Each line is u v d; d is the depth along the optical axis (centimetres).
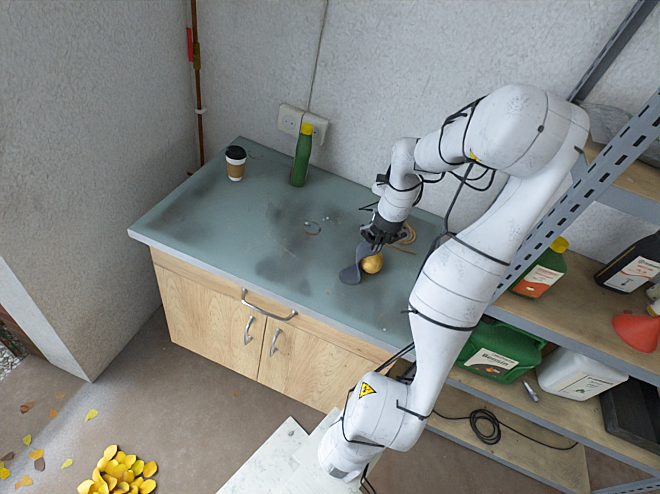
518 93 36.3
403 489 144.7
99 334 137.8
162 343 163.4
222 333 127.4
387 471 147.8
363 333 90.1
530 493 153.8
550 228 75.5
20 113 78.2
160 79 114.0
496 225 42.4
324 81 112.5
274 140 133.5
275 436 146.6
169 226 99.9
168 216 102.3
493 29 89.2
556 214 73.1
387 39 98.8
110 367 152.0
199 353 147.5
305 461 72.4
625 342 97.0
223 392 154.9
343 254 106.9
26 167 84.3
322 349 110.2
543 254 89.9
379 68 104.4
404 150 67.7
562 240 87.7
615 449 120.3
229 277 94.4
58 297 110.2
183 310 126.1
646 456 120.9
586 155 72.3
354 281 100.3
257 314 109.9
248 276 94.3
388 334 91.5
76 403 140.6
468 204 123.2
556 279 93.1
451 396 165.2
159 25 104.8
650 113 56.9
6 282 99.0
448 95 102.7
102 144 102.6
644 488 127.9
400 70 102.8
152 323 168.7
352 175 131.8
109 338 145.3
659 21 78.3
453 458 156.8
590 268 115.7
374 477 145.4
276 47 110.7
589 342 94.3
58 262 104.7
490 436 155.9
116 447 132.5
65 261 107.1
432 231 122.9
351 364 110.1
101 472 128.1
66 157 93.3
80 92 89.6
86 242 112.1
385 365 60.5
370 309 95.5
